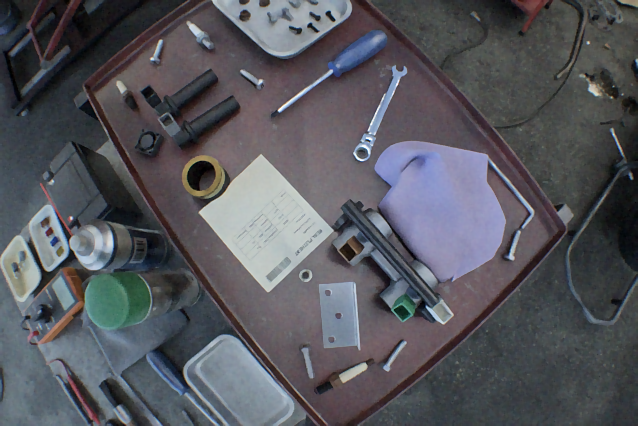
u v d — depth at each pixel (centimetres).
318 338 36.4
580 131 123.4
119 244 36.6
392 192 36.7
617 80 127.6
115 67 41.0
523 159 121.5
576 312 113.2
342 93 40.2
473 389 110.1
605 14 132.5
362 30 41.4
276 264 37.4
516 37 129.4
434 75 40.3
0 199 120.5
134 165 39.1
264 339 36.4
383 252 30.2
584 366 110.0
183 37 41.6
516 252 37.5
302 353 36.2
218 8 39.3
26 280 50.4
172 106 37.1
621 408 106.4
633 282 108.6
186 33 41.7
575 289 105.0
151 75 40.8
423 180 36.3
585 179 120.5
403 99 40.0
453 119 39.7
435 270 35.3
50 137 124.1
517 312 113.8
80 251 33.1
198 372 48.6
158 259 48.0
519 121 122.2
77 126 124.5
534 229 37.9
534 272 115.7
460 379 110.7
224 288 37.2
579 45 129.8
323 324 36.4
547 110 124.5
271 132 39.5
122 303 29.6
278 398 48.3
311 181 38.7
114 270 48.9
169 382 46.3
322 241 37.8
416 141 39.2
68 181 42.5
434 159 36.3
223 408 47.3
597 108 125.1
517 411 108.4
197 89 38.4
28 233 52.1
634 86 127.4
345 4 39.3
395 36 41.1
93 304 29.5
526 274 35.7
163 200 38.5
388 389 35.6
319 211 38.3
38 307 46.2
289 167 38.9
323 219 38.1
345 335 36.3
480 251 36.8
